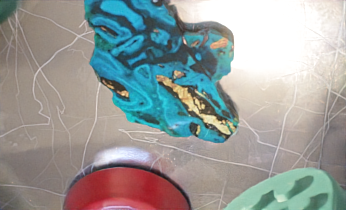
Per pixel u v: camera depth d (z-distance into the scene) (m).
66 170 0.373
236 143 0.356
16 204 0.389
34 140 0.364
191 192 0.376
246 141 0.355
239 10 0.316
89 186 0.365
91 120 0.354
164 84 0.332
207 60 0.324
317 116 0.344
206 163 0.364
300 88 0.336
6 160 0.372
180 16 0.319
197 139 0.356
